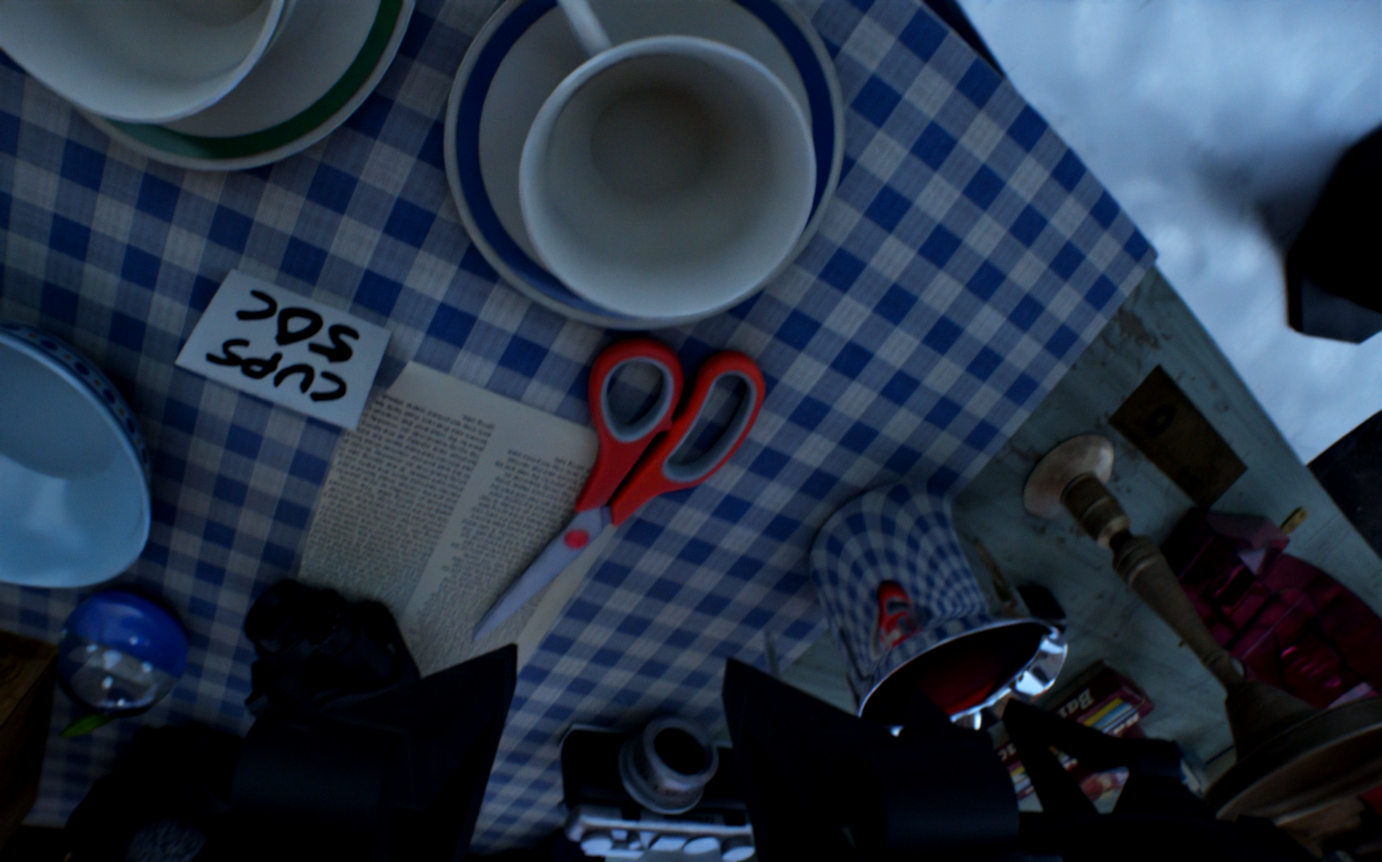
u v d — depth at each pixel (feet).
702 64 0.680
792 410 1.078
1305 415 1.793
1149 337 1.113
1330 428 1.854
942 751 0.288
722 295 0.733
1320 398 1.762
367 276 0.859
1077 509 1.191
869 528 1.126
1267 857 0.501
